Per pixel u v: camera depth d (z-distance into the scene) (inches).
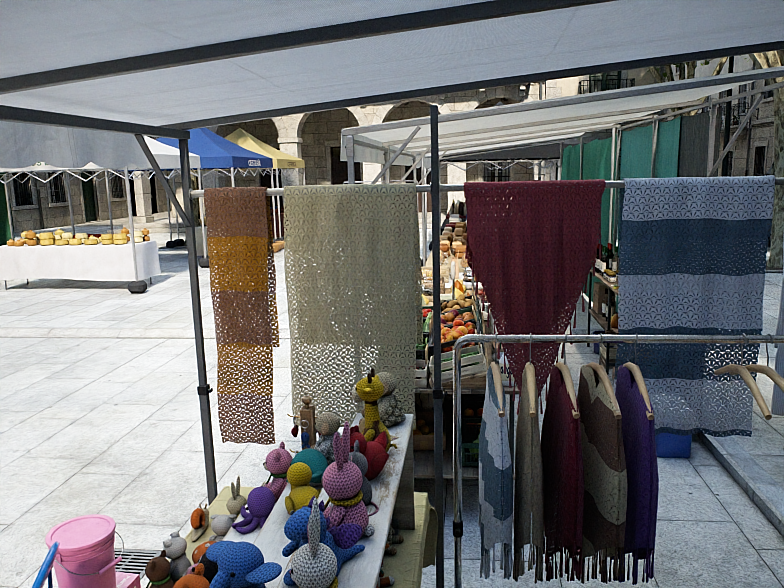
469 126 170.76
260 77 61.38
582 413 80.10
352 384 92.38
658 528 142.59
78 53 44.36
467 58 63.47
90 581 81.47
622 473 66.94
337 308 90.29
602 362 262.35
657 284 84.52
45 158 70.70
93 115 71.67
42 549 140.31
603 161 317.36
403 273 88.17
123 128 72.63
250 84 63.82
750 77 121.14
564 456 69.36
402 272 88.14
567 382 71.69
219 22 40.71
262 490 74.79
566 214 86.30
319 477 71.06
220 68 55.19
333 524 51.43
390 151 196.74
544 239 85.37
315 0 38.34
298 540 45.05
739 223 81.92
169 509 156.39
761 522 143.51
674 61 79.90
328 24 45.36
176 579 72.85
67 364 282.23
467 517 149.53
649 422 67.00
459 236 387.26
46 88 55.11
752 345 85.11
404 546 79.27
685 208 83.13
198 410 222.64
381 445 64.60
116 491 166.04
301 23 43.87
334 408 92.84
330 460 77.74
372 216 89.61
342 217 87.84
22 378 263.56
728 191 81.76
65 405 230.67
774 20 61.93
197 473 175.18
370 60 59.14
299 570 40.78
